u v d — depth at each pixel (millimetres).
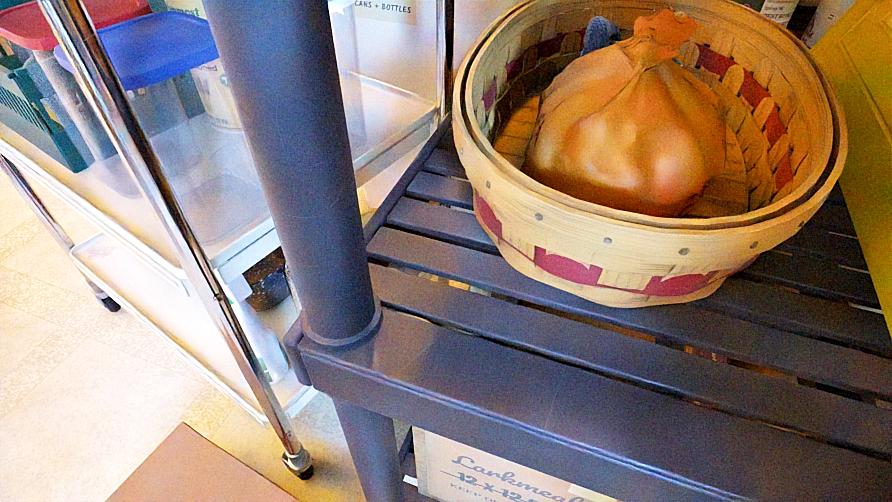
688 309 302
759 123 414
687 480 229
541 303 310
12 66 681
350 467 796
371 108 671
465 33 827
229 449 816
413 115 657
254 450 815
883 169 348
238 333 488
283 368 688
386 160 607
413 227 359
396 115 657
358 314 269
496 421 257
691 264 237
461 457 483
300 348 282
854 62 445
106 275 840
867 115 393
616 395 260
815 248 341
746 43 441
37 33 406
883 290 299
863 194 355
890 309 288
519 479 470
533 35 474
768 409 254
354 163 560
